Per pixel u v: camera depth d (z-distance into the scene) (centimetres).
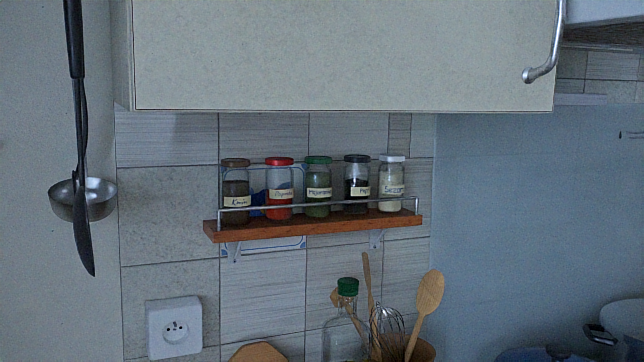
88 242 55.2
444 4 60.7
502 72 65.2
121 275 84.7
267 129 89.8
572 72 112.9
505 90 65.8
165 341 85.0
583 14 66.0
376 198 91.5
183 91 51.4
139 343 87.5
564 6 61.4
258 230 83.7
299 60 55.3
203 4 50.8
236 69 53.0
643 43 99.9
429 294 99.0
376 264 102.3
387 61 59.1
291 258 95.3
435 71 61.6
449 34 61.6
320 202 87.5
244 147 88.8
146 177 83.6
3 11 73.8
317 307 98.9
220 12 51.6
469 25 62.4
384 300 104.3
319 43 55.8
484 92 64.7
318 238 96.7
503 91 65.7
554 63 63.0
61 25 76.6
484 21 63.1
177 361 90.4
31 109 76.9
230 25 52.1
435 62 61.5
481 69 64.0
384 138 98.5
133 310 86.3
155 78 50.3
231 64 52.7
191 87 51.7
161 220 85.6
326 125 93.8
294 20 54.4
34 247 80.0
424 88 61.5
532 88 67.4
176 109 51.4
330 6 55.6
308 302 98.1
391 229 102.3
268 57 54.0
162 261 86.7
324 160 87.6
